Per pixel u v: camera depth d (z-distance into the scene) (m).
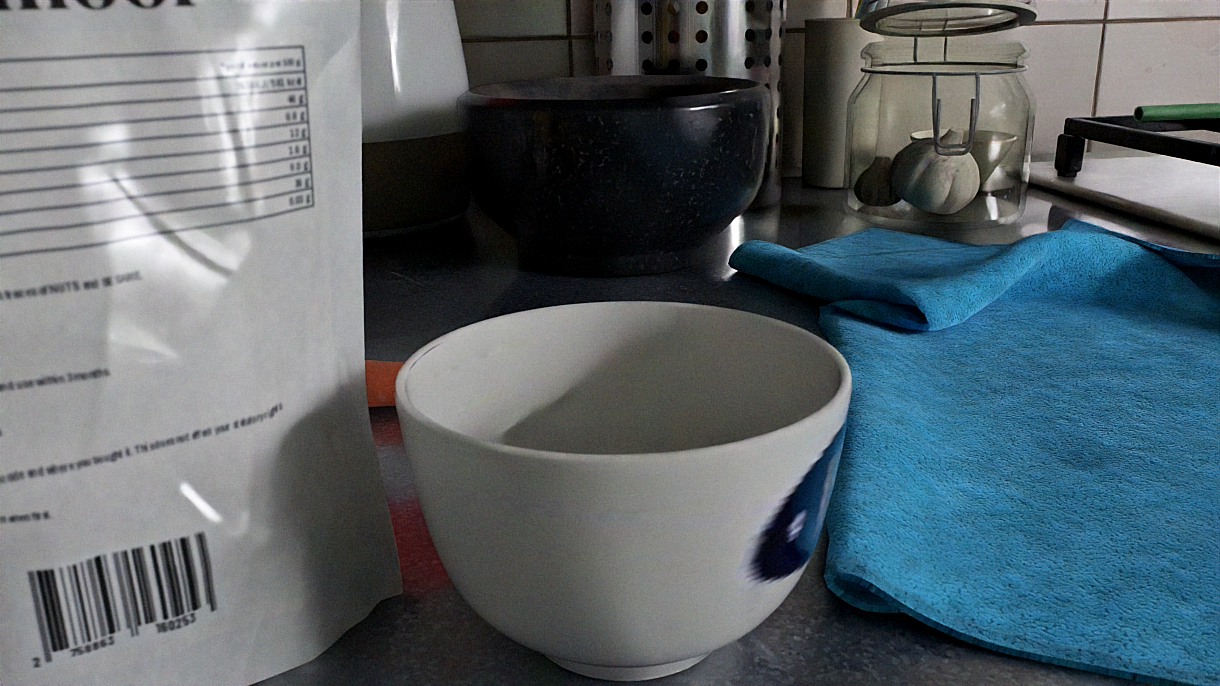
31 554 0.170
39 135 0.162
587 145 0.440
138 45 0.170
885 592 0.211
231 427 0.184
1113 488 0.264
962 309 0.390
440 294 0.469
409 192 0.575
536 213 0.463
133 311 0.171
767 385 0.227
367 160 0.556
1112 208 0.616
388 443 0.311
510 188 0.465
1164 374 0.340
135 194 0.171
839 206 0.641
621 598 0.170
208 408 0.181
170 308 0.175
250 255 0.183
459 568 0.185
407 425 0.181
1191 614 0.212
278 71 0.185
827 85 0.677
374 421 0.328
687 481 0.161
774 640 0.212
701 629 0.178
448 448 0.170
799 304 0.440
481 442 0.166
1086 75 0.768
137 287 0.171
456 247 0.558
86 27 0.166
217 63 0.177
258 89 0.182
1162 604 0.215
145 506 0.176
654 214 0.456
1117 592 0.219
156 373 0.175
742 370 0.232
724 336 0.234
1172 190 0.621
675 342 0.240
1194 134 0.798
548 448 0.241
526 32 0.694
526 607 0.177
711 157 0.455
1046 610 0.214
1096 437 0.295
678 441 0.243
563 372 0.241
